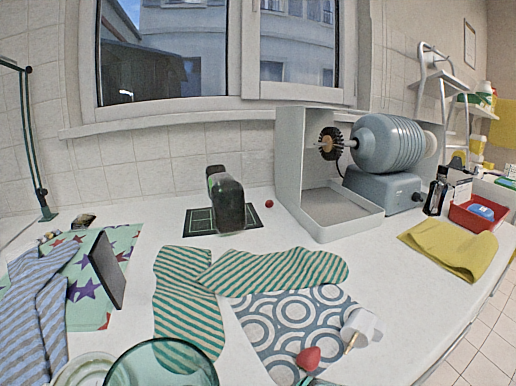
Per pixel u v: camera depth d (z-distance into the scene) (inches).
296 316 9.11
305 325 8.58
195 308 8.99
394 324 8.09
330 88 27.86
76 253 11.91
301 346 7.52
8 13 8.47
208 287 10.25
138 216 18.48
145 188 21.72
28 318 5.50
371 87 27.90
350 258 13.43
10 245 10.64
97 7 15.09
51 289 7.53
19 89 12.03
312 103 28.64
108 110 19.55
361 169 21.14
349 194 21.75
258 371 6.50
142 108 21.12
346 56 26.91
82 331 6.55
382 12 23.09
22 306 5.87
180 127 21.07
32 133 14.23
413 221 17.80
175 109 22.66
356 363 6.55
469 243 12.20
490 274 9.57
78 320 7.03
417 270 11.52
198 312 8.88
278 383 5.94
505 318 29.70
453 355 26.89
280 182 21.29
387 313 8.81
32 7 9.59
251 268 12.29
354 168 22.76
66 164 17.10
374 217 16.38
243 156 24.75
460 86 26.93
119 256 12.52
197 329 8.10
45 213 15.51
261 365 6.76
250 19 20.95
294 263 12.75
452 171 38.92
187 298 9.38
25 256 9.14
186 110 23.18
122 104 20.04
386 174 20.20
